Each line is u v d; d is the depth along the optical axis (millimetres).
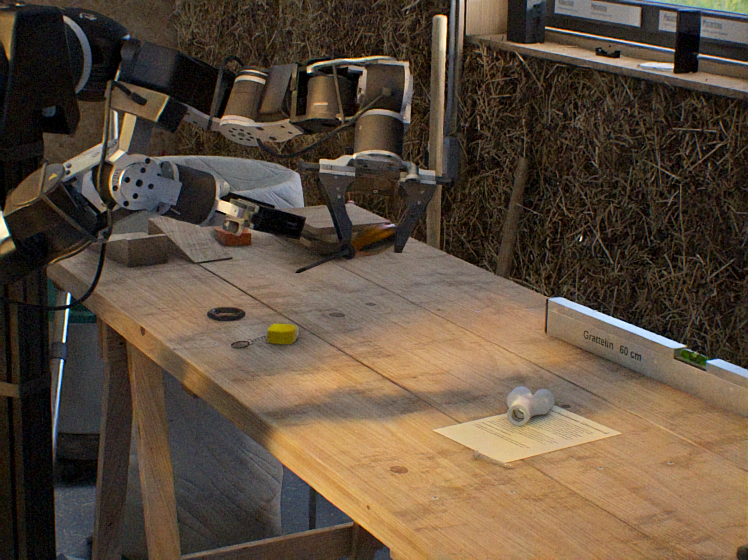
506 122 4676
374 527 1662
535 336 2249
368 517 1672
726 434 1874
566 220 4507
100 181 1628
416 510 1637
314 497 3305
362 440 1832
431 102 4535
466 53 4830
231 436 3177
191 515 3160
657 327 4120
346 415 1914
